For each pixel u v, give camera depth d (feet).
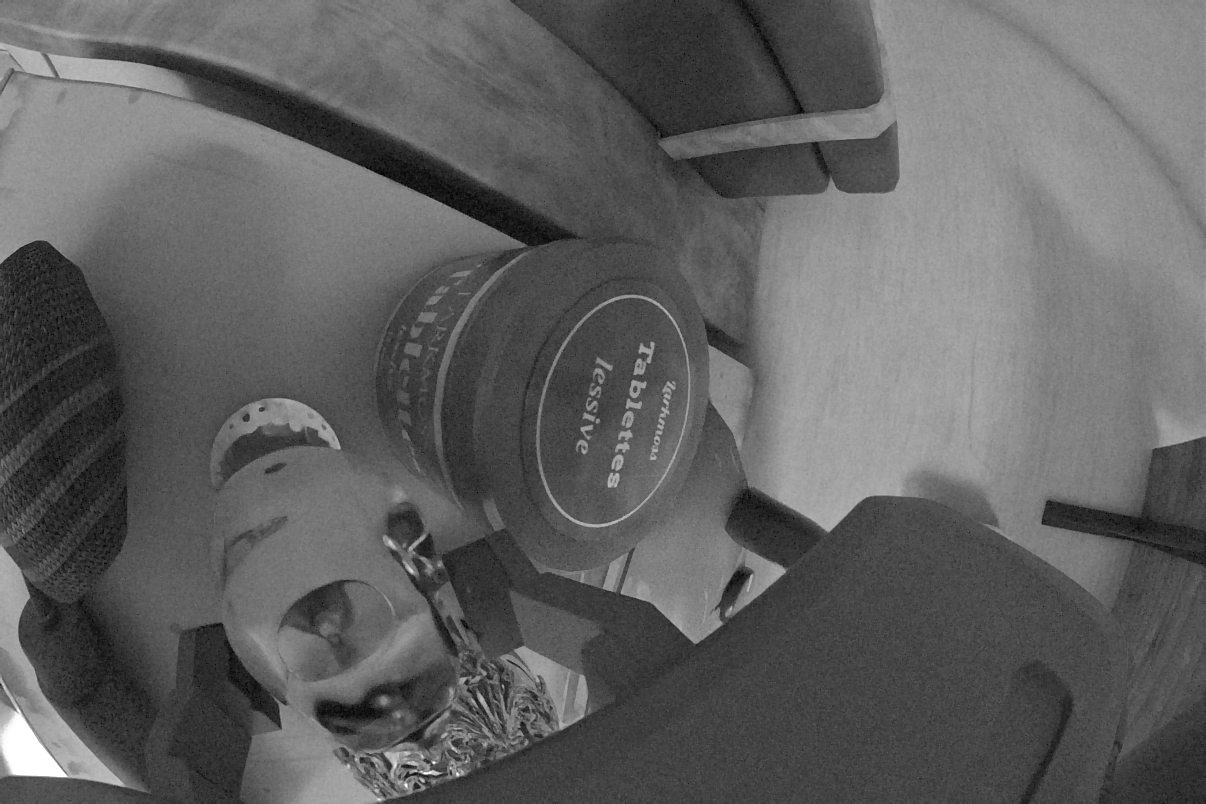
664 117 0.749
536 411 0.310
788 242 1.306
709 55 0.545
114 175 0.170
